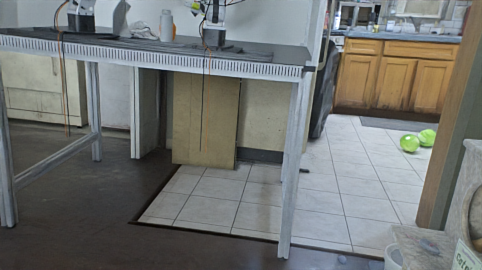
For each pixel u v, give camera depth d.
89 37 1.633
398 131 4.206
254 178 2.750
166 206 2.279
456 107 1.974
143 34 2.101
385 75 4.488
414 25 4.711
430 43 4.349
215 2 1.631
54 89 3.327
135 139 2.864
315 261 1.890
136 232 2.007
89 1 1.694
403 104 4.550
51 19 2.205
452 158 1.820
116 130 3.515
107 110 3.378
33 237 1.920
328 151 3.423
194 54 1.624
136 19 2.536
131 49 1.630
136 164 2.827
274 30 2.464
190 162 2.878
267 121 2.911
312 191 2.624
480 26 1.854
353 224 2.255
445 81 4.423
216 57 1.607
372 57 4.442
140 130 2.839
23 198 2.263
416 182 2.920
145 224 2.076
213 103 2.721
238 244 1.969
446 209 1.844
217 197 2.432
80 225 2.037
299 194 2.564
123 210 2.204
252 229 2.112
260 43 2.432
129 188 2.462
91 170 2.676
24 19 1.994
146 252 1.856
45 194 2.322
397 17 4.864
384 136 3.991
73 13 1.687
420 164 3.291
